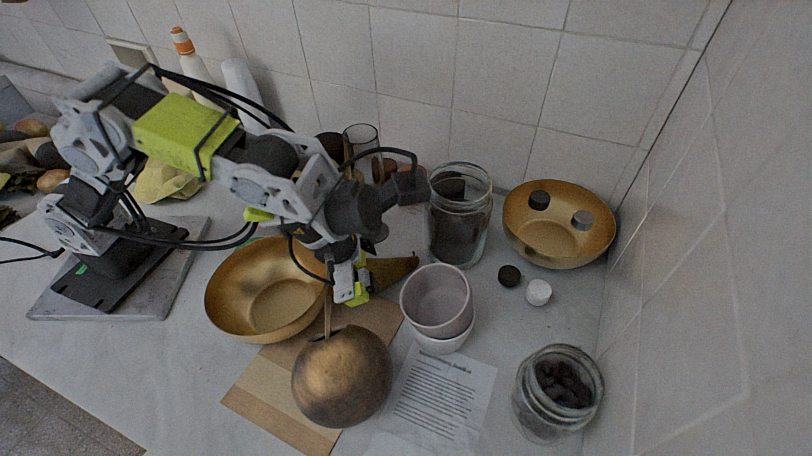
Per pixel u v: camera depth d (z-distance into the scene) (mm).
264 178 377
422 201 478
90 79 381
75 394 531
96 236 604
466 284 495
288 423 495
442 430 488
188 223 721
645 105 549
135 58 1019
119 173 438
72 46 1044
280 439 483
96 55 1025
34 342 585
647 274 424
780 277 210
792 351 185
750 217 258
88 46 1012
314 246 476
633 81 534
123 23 892
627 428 347
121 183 530
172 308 619
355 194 415
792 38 278
